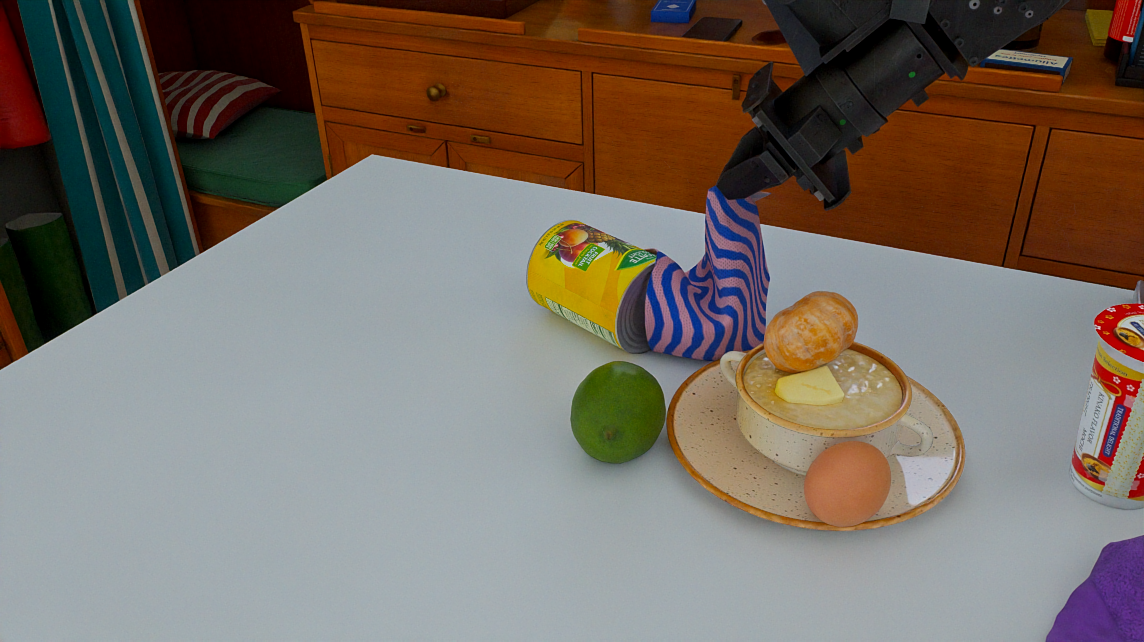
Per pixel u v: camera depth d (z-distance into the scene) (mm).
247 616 533
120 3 1874
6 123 1783
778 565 553
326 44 1825
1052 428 652
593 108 1645
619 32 1539
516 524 588
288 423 681
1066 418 660
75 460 653
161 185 2066
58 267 1952
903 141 1434
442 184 1031
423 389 711
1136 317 563
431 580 551
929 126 1406
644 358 737
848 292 813
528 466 634
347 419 683
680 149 1603
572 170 1717
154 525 596
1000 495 597
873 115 635
